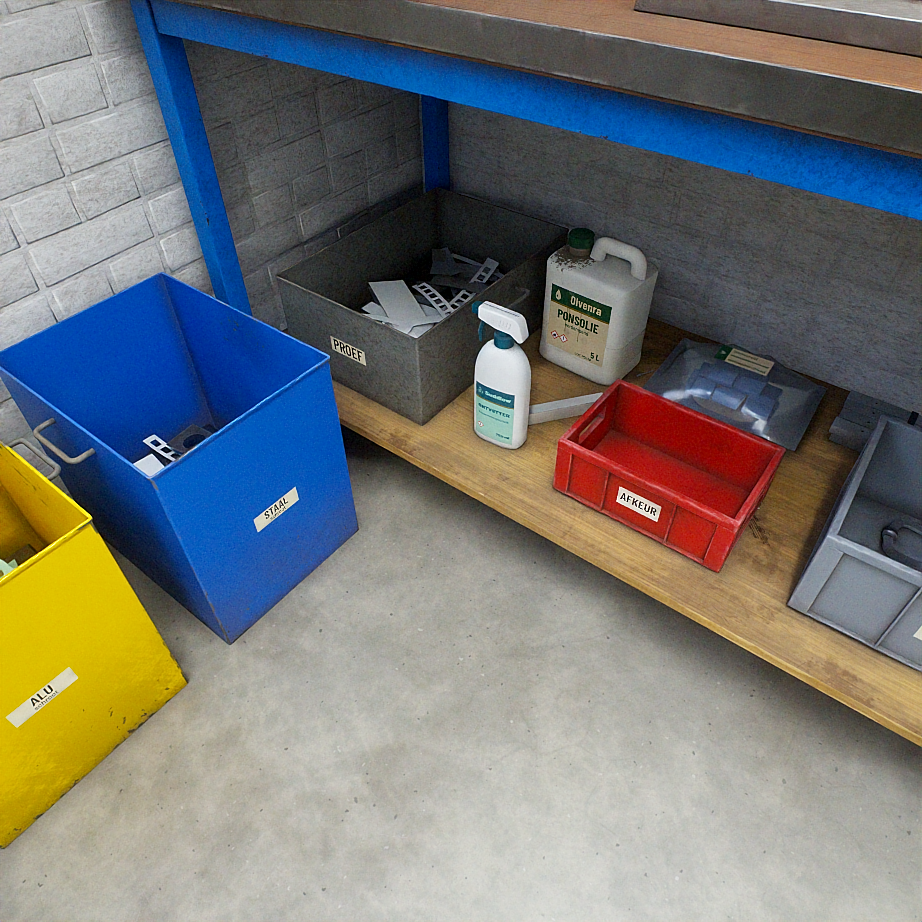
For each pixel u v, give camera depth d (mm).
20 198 1055
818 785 1005
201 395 1453
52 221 1104
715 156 620
